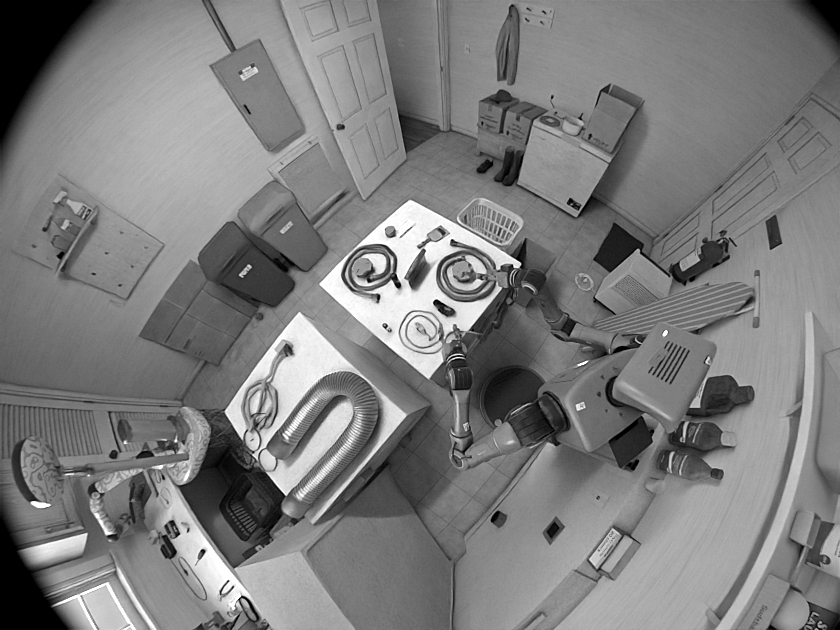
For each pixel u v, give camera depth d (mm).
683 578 318
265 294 1857
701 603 225
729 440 442
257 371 920
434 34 1589
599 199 2417
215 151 1041
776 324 485
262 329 2024
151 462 608
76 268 543
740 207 912
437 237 1091
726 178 1143
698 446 541
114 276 807
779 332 461
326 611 451
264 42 750
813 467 144
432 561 1185
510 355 1911
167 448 801
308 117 1430
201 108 773
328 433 844
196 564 637
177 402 1718
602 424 475
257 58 770
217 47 575
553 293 2066
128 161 591
